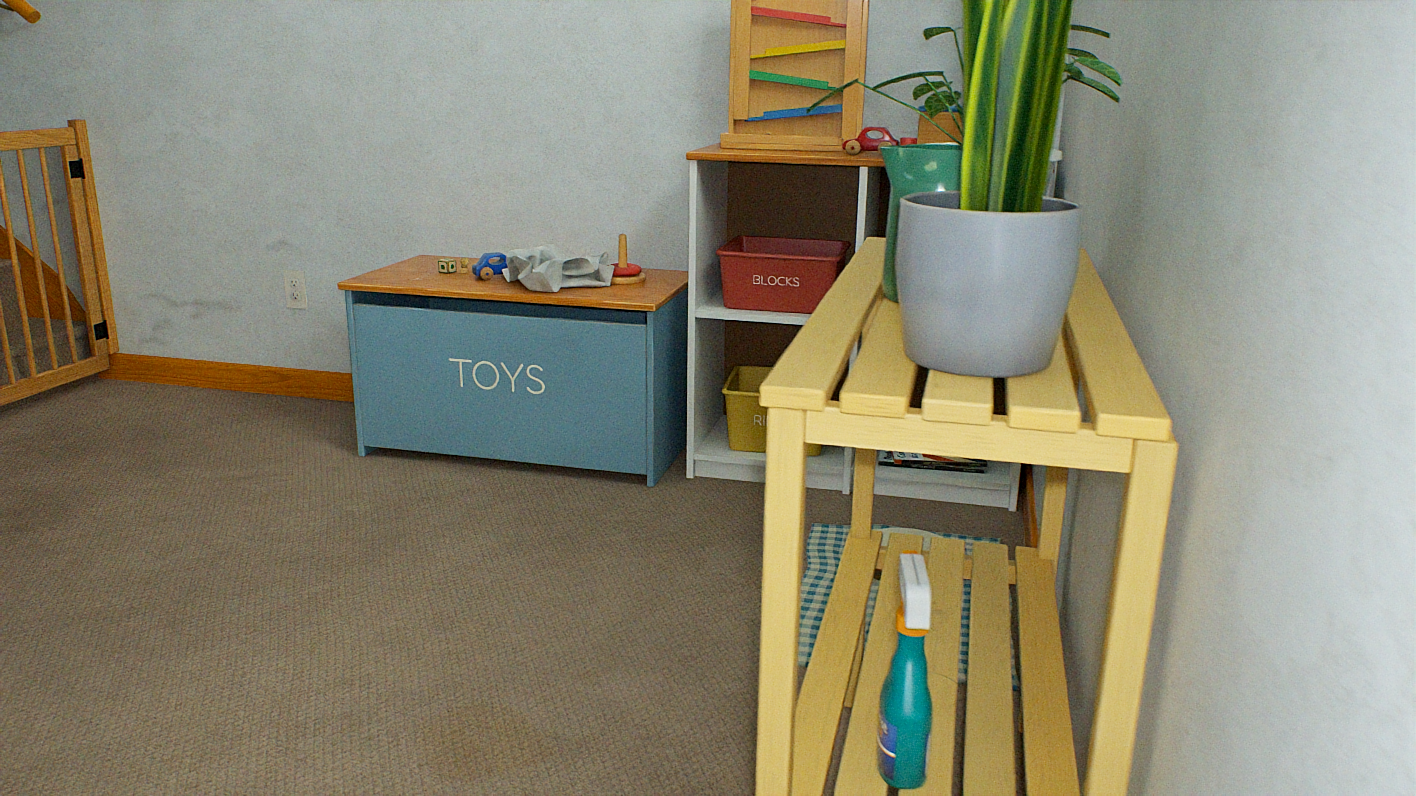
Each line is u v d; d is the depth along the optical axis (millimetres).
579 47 2874
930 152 1115
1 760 1629
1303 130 622
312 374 3331
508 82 2945
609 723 1745
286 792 1570
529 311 3081
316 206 3183
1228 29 845
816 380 887
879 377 898
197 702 1782
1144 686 955
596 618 2070
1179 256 966
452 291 2661
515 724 1738
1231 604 689
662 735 1717
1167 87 1111
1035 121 885
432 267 2934
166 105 3204
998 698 1286
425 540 2388
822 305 1157
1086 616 1385
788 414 883
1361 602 474
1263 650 612
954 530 2487
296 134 3133
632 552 2348
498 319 2672
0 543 2339
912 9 2660
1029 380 897
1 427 3048
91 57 3216
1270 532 618
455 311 2696
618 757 1661
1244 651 650
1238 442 706
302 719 1742
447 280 2770
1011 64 854
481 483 2711
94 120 3273
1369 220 504
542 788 1588
